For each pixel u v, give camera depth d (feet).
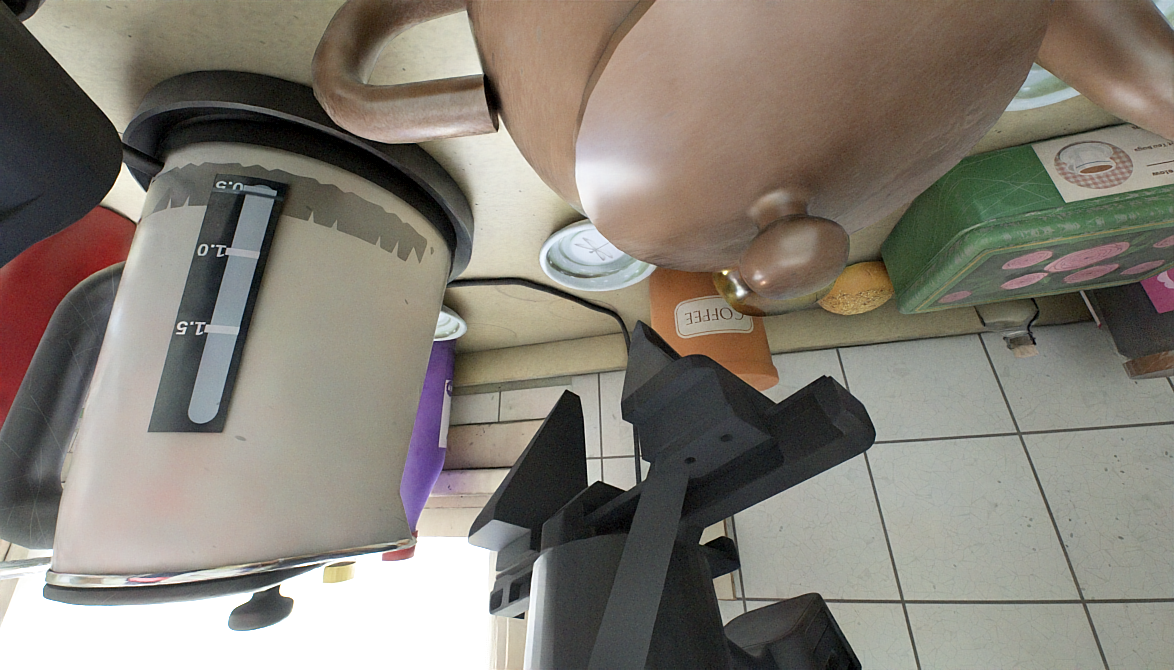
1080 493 1.092
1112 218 0.601
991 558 1.099
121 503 0.395
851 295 1.123
